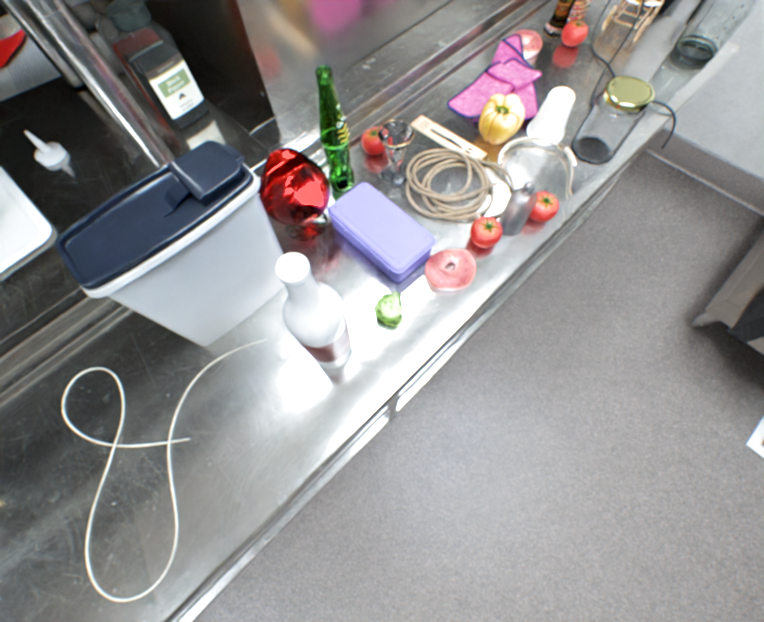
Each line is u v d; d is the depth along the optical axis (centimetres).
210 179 43.3
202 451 56.5
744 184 167.7
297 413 58.1
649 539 121.4
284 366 61.3
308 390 59.5
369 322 63.9
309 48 73.6
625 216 172.9
